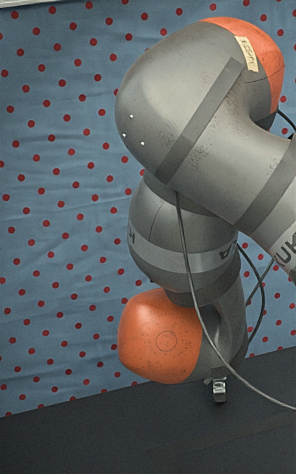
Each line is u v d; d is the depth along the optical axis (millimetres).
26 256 1777
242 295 1471
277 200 1181
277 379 1945
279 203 1182
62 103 1697
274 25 1773
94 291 1847
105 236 1814
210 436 1801
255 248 1929
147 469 1730
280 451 1756
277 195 1179
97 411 1881
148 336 1450
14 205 1735
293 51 1804
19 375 1860
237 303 1457
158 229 1325
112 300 1867
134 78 1179
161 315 1456
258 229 1209
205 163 1171
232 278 1418
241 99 1203
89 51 1680
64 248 1796
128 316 1465
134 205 1351
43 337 1847
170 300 1429
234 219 1215
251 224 1206
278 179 1176
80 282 1831
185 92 1167
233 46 1212
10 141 1691
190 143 1163
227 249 1372
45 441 1810
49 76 1673
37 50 1650
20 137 1695
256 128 1194
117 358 1916
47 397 1896
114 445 1791
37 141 1707
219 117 1172
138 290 1877
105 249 1824
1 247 1755
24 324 1825
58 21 1644
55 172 1738
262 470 1715
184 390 1927
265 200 1182
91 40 1674
